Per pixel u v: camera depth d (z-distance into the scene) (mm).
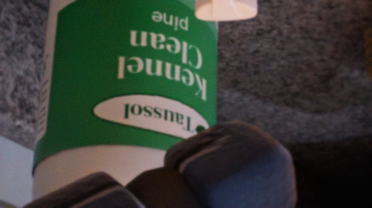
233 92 634
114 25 400
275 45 581
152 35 398
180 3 410
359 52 583
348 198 769
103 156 374
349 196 770
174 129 383
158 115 383
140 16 401
